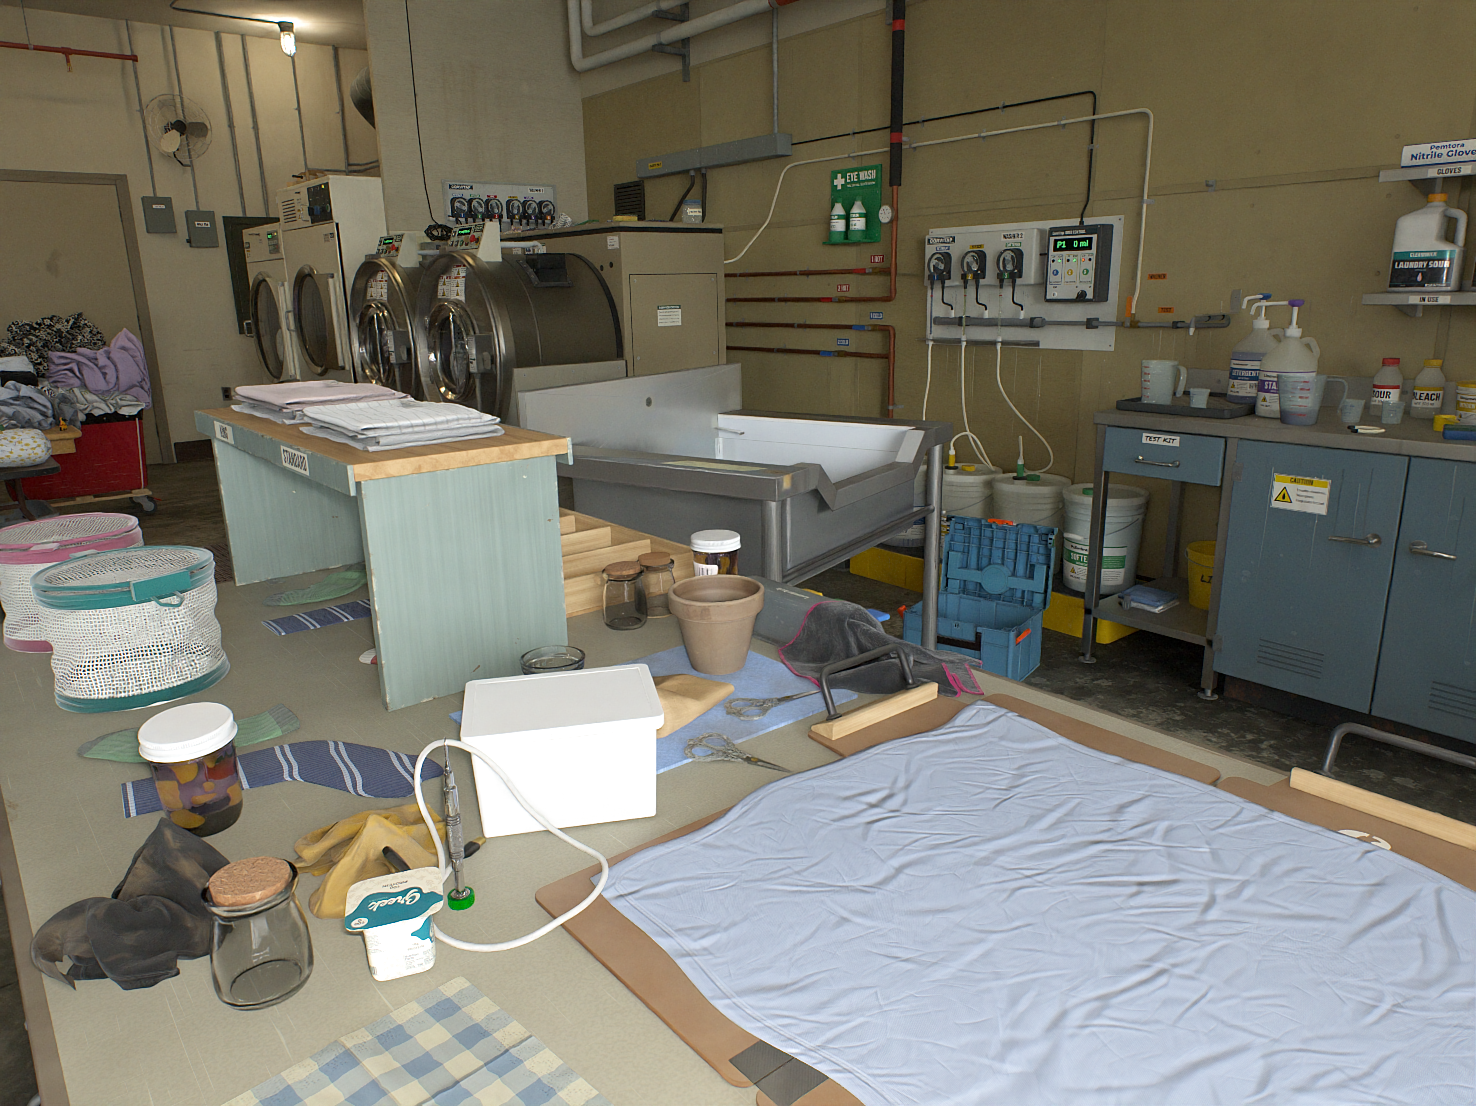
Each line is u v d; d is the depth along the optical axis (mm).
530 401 2568
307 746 1015
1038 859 780
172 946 701
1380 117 3045
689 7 5405
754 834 824
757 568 2433
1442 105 2921
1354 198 3136
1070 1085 561
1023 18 3898
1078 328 3947
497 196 6072
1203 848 791
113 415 5960
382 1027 629
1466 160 2722
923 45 4278
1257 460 2908
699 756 970
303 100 8242
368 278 5164
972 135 4136
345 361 5838
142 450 6115
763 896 740
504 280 4174
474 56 5882
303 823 875
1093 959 664
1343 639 2813
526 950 700
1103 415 3257
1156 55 3529
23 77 7082
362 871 760
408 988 665
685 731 1030
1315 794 868
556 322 4242
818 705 1086
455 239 4407
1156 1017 611
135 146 7575
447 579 1117
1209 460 3022
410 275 4862
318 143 8375
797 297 5066
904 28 4285
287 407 1329
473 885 778
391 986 667
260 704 1131
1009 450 4307
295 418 1343
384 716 1092
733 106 5268
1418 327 3065
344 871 748
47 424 4276
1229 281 3474
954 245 4237
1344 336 3227
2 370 5095
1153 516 3848
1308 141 3207
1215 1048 585
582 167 6453
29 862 823
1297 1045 587
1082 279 3799
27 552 1273
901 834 820
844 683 1116
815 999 632
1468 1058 574
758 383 5510
